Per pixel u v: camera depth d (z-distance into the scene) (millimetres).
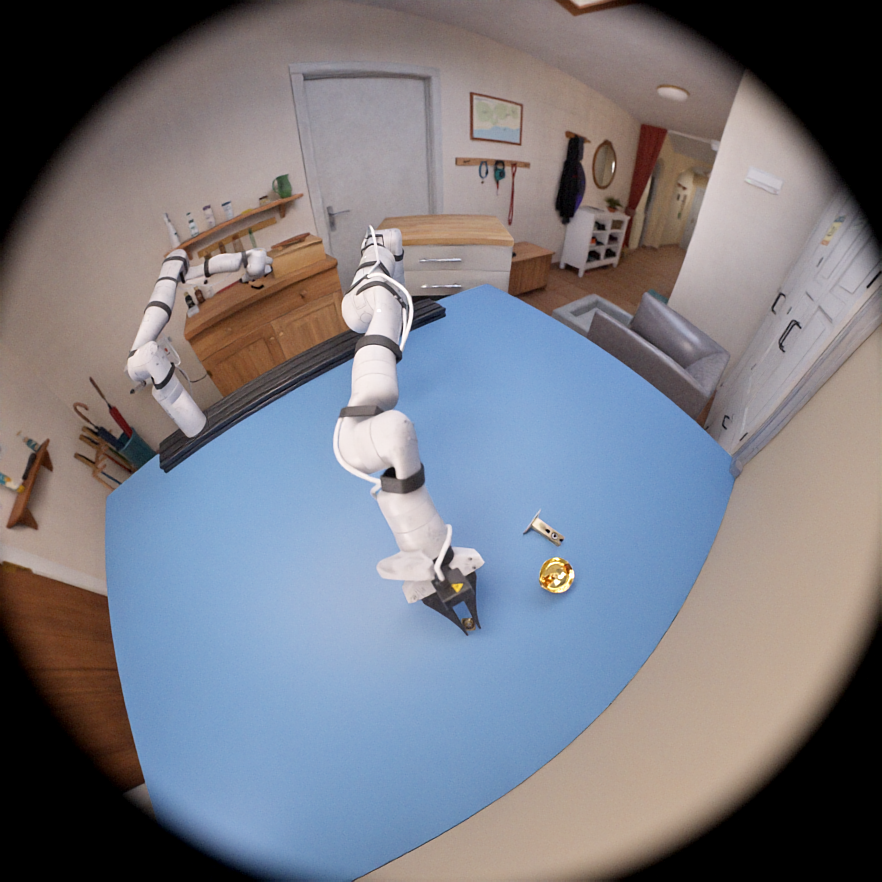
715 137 1327
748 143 590
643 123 1993
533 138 1717
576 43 709
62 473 714
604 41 611
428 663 446
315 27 484
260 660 422
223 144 751
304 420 803
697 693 202
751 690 132
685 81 692
